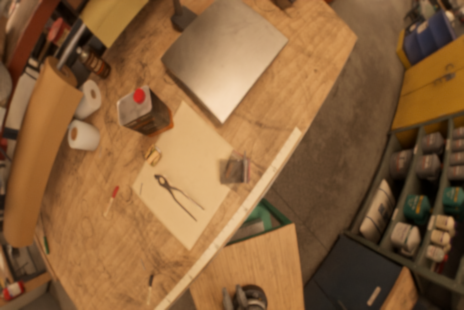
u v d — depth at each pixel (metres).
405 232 0.750
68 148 0.589
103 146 0.588
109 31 0.407
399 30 1.605
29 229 0.367
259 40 0.529
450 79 0.592
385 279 0.657
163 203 0.574
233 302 0.668
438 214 0.511
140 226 0.569
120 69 0.608
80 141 0.475
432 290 0.421
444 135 0.713
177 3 0.514
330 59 0.607
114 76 0.607
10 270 0.723
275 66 0.603
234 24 0.533
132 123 0.417
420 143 0.922
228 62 0.524
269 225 1.299
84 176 0.581
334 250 1.319
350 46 0.613
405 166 1.095
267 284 0.707
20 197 0.298
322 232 1.435
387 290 0.594
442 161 0.706
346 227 1.434
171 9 0.625
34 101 0.281
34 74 1.596
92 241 0.562
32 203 0.363
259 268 0.713
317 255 1.421
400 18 1.628
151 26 0.620
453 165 0.497
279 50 0.527
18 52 0.228
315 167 1.475
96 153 0.587
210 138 0.587
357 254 1.033
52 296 1.347
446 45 0.693
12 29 0.224
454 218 0.410
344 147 1.484
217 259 0.717
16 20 0.226
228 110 0.514
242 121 0.590
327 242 1.427
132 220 0.570
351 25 1.581
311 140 1.490
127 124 0.408
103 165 0.583
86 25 0.328
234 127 0.589
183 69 0.523
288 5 0.624
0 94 0.136
